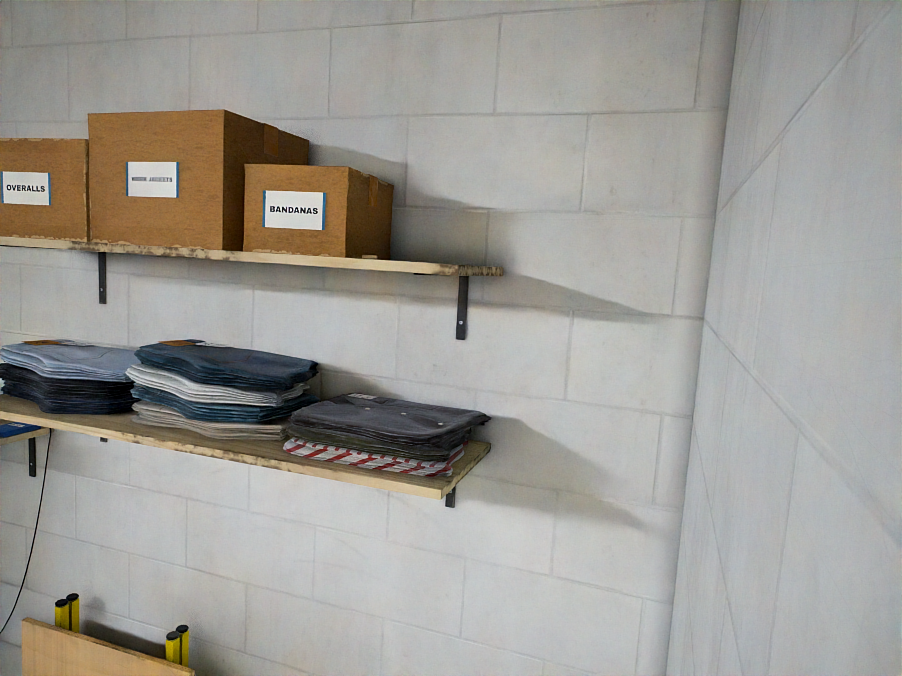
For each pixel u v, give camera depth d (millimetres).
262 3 1515
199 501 1729
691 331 1271
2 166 1426
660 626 1350
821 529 296
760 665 402
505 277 1386
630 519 1349
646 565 1347
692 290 1263
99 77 1697
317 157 1508
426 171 1422
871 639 223
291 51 1503
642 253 1287
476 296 1412
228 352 1456
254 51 1535
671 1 1225
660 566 1338
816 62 421
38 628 1790
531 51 1321
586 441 1363
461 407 1450
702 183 1238
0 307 1903
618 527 1359
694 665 793
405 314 1473
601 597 1386
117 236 1341
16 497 1962
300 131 1516
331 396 1560
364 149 1466
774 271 495
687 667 881
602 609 1388
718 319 935
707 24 1209
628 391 1324
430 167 1418
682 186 1251
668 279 1276
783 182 497
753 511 480
